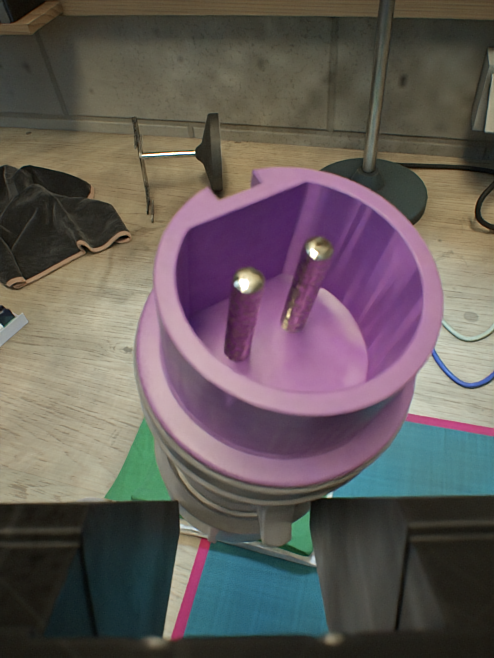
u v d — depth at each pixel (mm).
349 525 93
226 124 688
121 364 458
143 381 92
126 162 688
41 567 56
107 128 746
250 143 694
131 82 678
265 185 86
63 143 739
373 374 97
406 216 541
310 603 315
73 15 603
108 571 70
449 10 495
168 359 82
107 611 69
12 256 544
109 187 651
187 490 150
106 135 744
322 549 125
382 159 617
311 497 99
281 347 104
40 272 547
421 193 564
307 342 106
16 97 746
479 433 382
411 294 84
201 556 340
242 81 635
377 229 88
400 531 62
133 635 85
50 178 630
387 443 94
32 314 509
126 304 508
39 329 495
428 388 415
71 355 470
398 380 71
